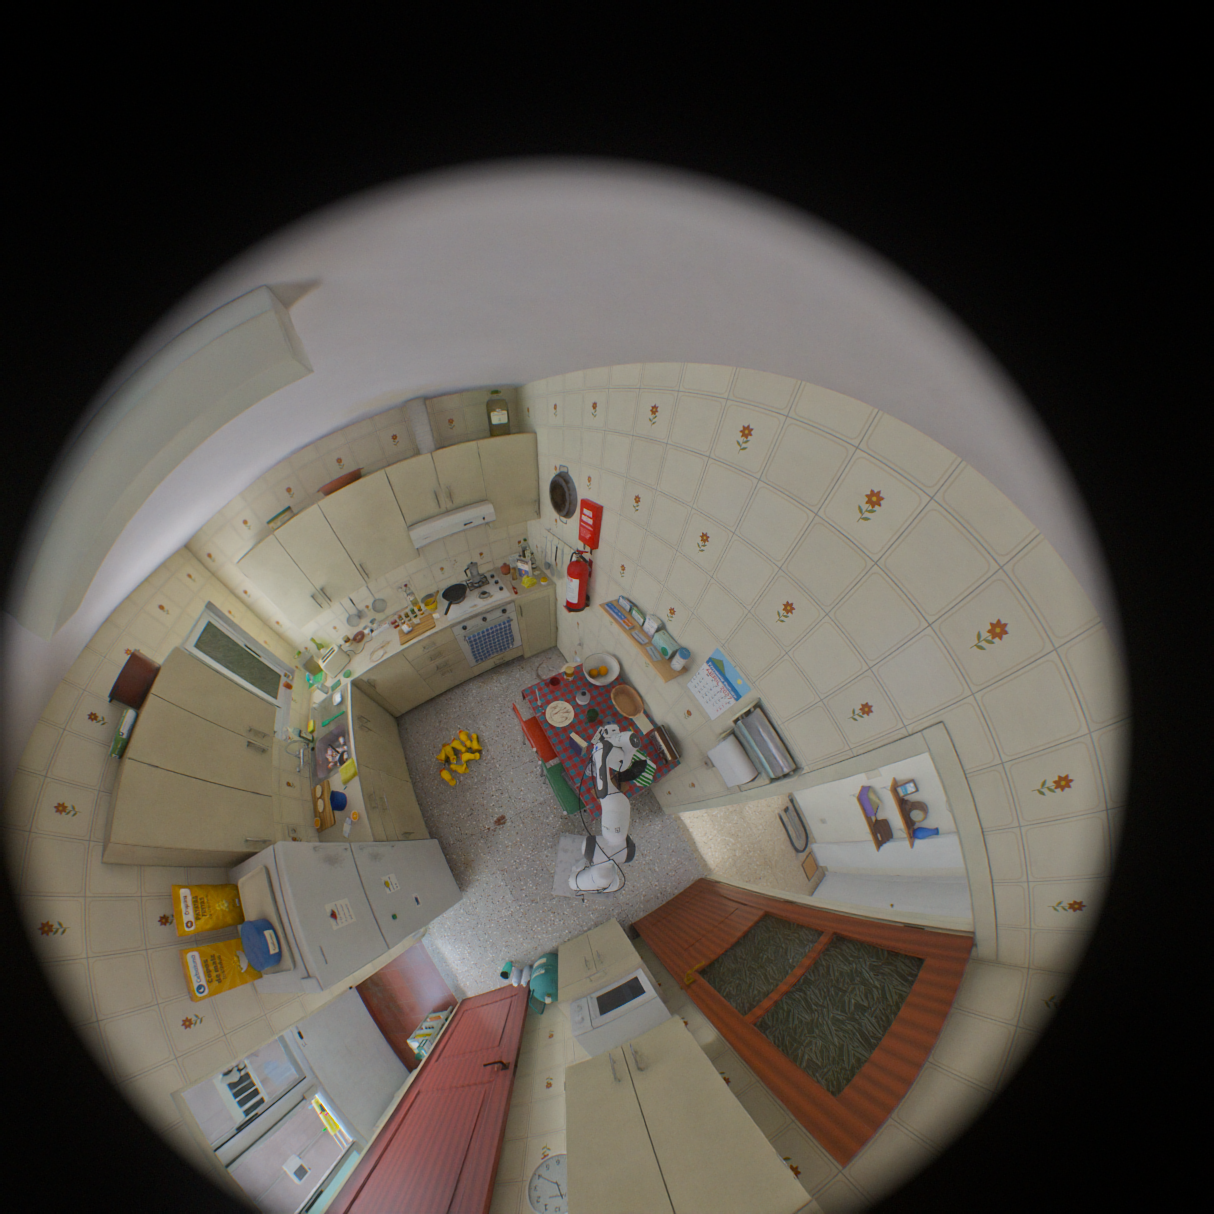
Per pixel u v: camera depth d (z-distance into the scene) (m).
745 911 1.029
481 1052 0.682
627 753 1.012
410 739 2.367
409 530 1.109
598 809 1.413
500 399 0.684
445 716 2.470
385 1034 1.003
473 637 1.990
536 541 1.856
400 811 1.655
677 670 1.101
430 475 0.910
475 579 1.902
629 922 1.713
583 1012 0.719
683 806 1.701
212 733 0.443
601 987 0.870
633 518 0.865
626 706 1.669
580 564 1.320
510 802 2.145
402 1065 0.818
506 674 2.664
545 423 0.803
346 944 0.520
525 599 1.986
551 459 1.003
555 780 1.780
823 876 1.658
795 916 0.708
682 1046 0.368
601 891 0.965
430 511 1.123
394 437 0.702
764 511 0.400
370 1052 0.725
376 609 1.754
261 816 0.599
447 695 2.568
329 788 1.261
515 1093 0.418
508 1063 0.571
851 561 0.269
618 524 0.967
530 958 1.582
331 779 1.294
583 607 1.637
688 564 0.778
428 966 1.475
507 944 1.632
